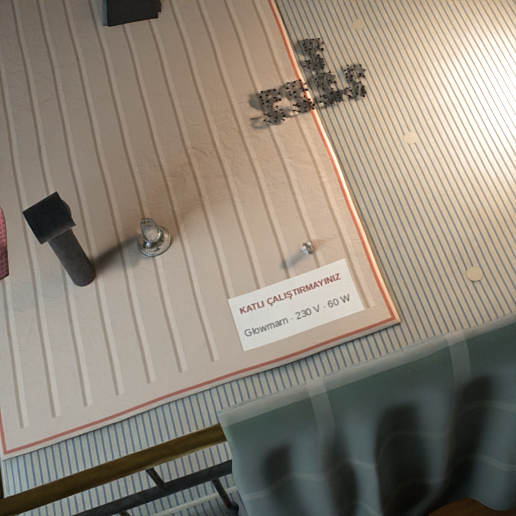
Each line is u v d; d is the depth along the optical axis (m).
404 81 1.768
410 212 1.620
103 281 1.635
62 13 1.985
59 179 1.763
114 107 1.833
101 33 1.940
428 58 1.785
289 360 1.507
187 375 1.520
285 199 1.666
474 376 1.139
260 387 1.497
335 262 1.586
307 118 1.749
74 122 1.829
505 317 1.136
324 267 1.584
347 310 1.537
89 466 1.472
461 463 1.485
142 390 1.518
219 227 1.657
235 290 1.588
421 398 1.150
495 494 1.548
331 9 1.885
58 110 1.850
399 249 1.587
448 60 1.774
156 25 1.928
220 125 1.772
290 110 1.764
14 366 1.575
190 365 1.528
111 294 1.620
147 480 1.445
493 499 1.568
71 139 1.808
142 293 1.612
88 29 1.951
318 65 1.815
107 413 1.507
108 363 1.553
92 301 1.618
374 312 1.528
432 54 1.788
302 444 1.175
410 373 1.115
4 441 1.509
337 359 1.501
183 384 1.513
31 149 1.810
